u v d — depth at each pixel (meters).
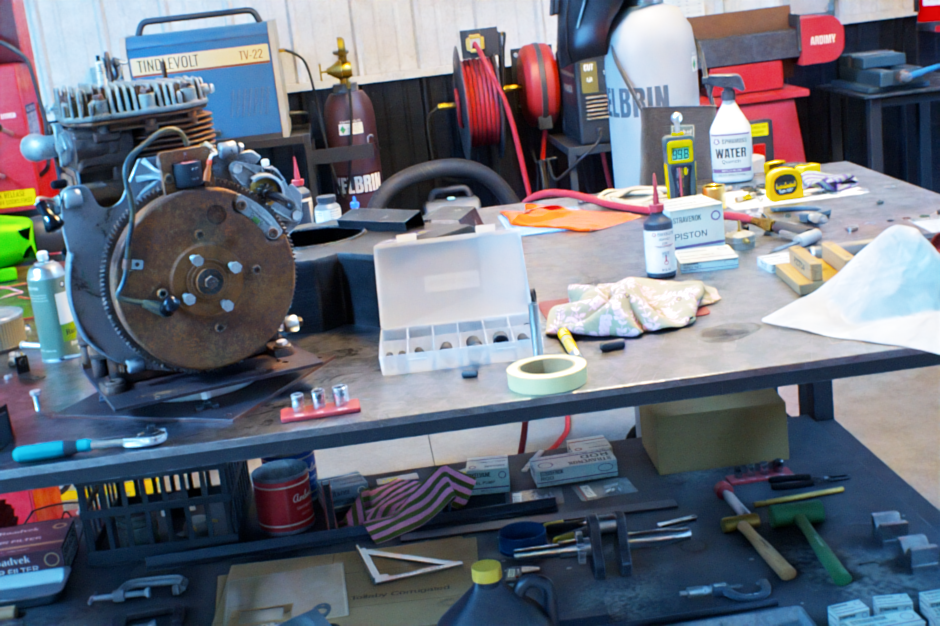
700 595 2.589
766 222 2.723
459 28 5.235
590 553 2.723
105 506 3.029
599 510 3.039
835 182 3.076
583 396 1.909
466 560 2.841
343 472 4.320
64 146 1.980
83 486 3.015
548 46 5.047
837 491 2.999
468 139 4.911
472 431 4.558
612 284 2.466
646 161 3.440
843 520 2.867
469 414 1.900
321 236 2.718
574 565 2.799
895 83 4.848
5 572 3.004
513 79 5.277
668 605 2.589
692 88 3.509
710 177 3.451
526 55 5.004
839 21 4.879
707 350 2.028
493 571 2.131
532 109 5.014
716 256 2.515
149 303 1.926
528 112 5.046
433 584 2.749
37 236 3.168
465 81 4.903
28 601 2.889
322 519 3.184
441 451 4.405
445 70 5.249
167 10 5.116
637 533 2.731
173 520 3.262
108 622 2.788
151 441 1.878
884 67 5.004
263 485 3.091
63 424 2.030
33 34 5.097
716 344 2.052
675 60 3.459
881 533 2.716
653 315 2.147
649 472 3.240
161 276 1.945
